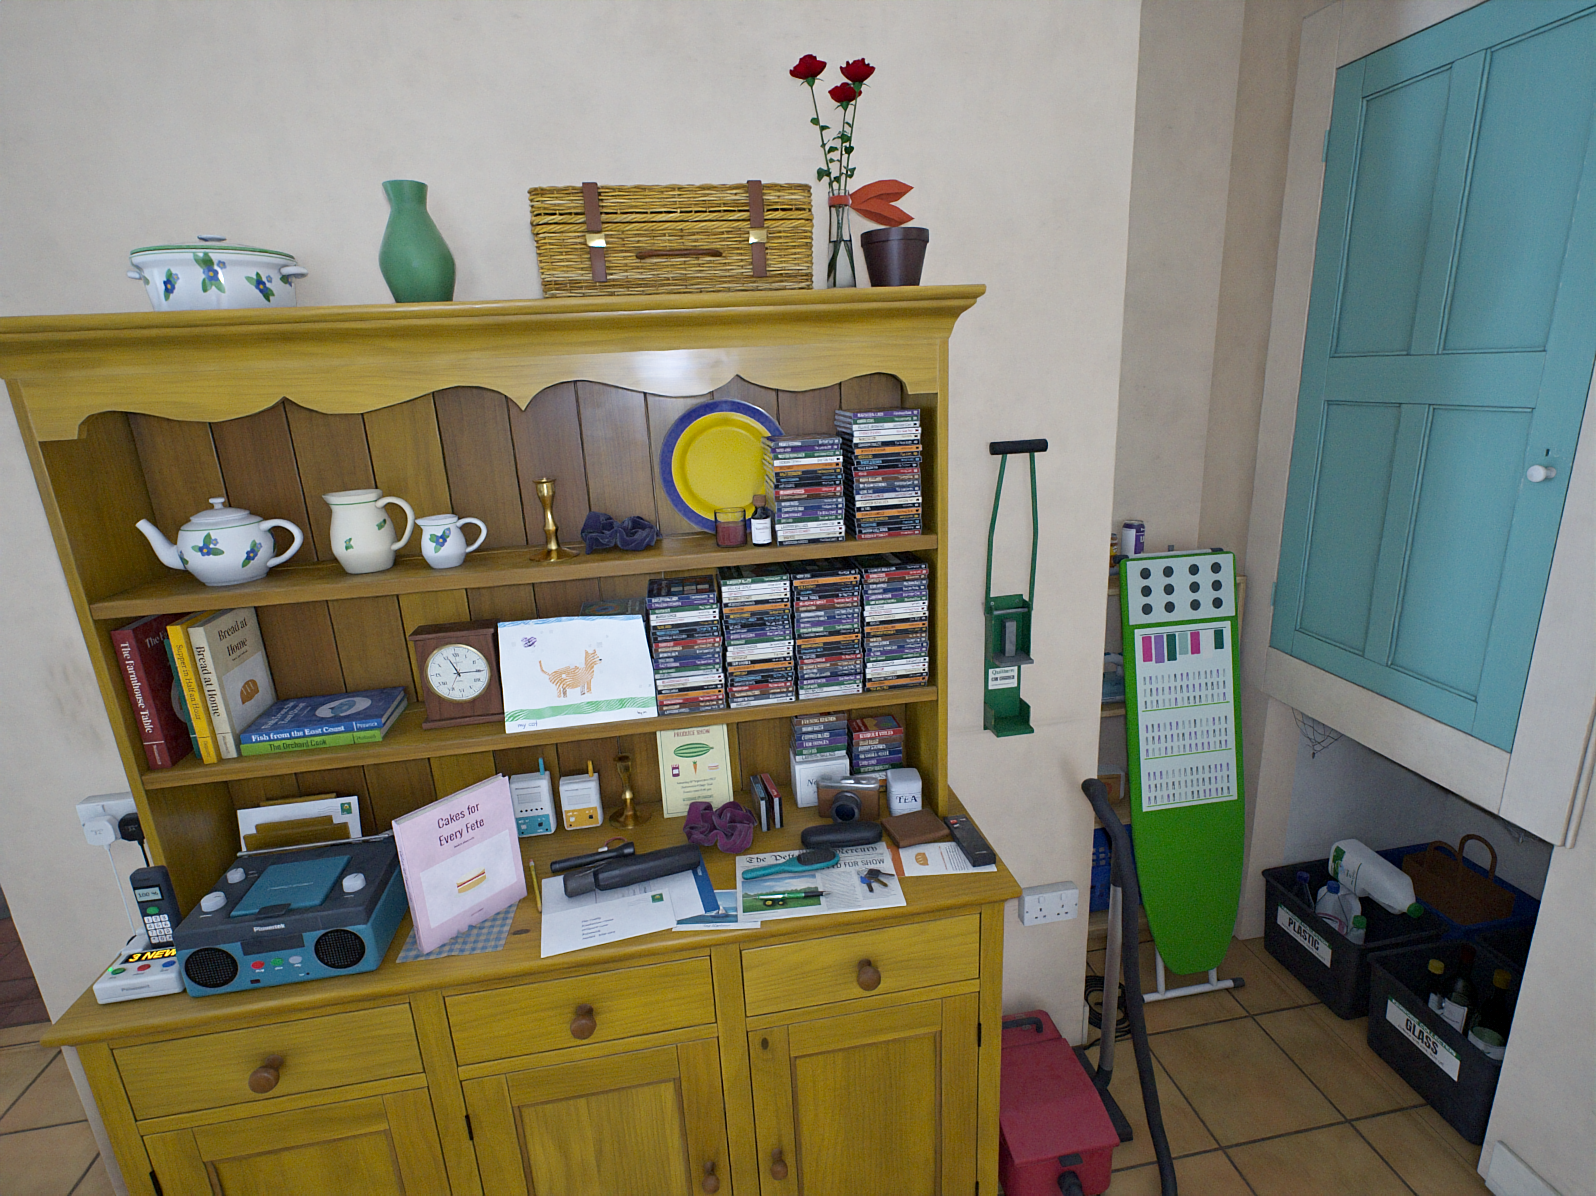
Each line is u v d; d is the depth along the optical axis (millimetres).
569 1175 1457
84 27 1297
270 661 1551
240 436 1441
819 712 1535
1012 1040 2005
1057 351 1710
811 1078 1493
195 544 1312
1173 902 2314
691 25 1440
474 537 1555
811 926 1369
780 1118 1495
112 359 1182
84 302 1395
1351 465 2006
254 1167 1343
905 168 1563
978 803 1974
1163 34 2212
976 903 1418
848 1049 1482
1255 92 2218
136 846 1655
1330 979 2297
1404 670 1902
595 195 1221
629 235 1252
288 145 1385
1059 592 1861
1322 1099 2047
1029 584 1842
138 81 1327
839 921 1375
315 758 1395
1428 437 1792
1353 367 1961
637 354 1309
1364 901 2501
